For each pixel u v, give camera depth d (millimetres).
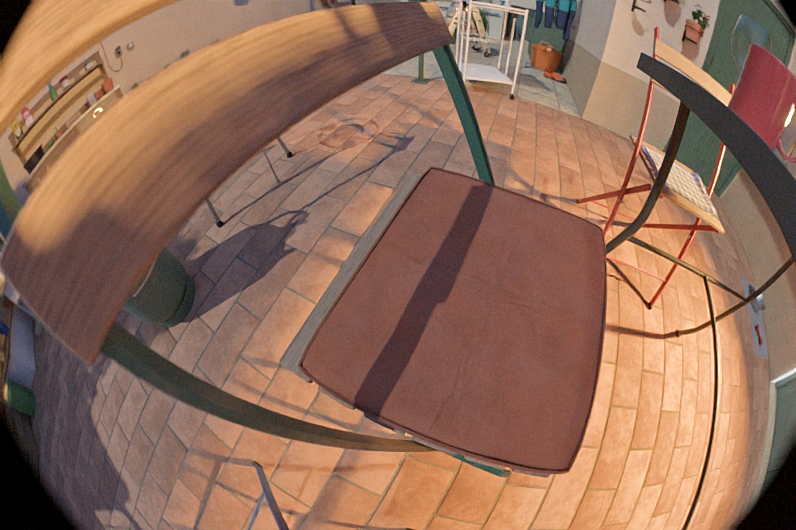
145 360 59
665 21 625
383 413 180
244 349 651
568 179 1119
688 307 632
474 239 291
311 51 109
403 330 225
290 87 103
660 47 329
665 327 609
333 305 244
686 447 275
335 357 207
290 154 1244
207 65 68
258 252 878
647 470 299
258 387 581
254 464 420
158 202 63
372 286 252
